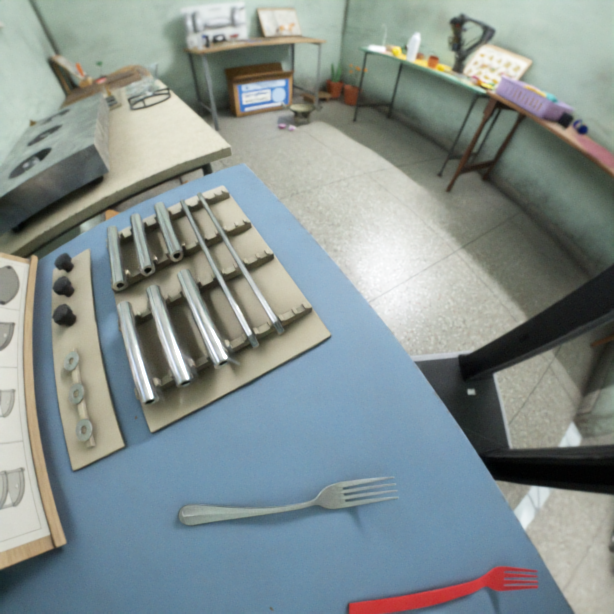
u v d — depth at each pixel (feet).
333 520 0.622
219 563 0.546
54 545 0.453
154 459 0.682
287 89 6.957
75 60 3.811
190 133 1.618
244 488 0.662
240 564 0.549
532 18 2.521
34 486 0.526
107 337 0.868
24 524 0.429
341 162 5.714
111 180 1.341
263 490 0.661
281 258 1.054
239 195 1.256
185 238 1.086
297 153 5.871
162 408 0.746
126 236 1.048
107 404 0.735
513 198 5.569
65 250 1.092
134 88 2.605
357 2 5.329
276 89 6.817
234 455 0.707
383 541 0.586
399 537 0.590
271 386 0.813
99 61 4.203
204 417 0.757
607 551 1.782
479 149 5.522
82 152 1.058
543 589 0.438
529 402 3.068
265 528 0.607
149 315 0.868
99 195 1.265
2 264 0.826
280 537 0.595
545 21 2.380
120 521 0.573
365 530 0.605
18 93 1.831
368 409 0.783
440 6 3.759
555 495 2.358
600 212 3.595
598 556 1.780
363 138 6.521
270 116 7.204
